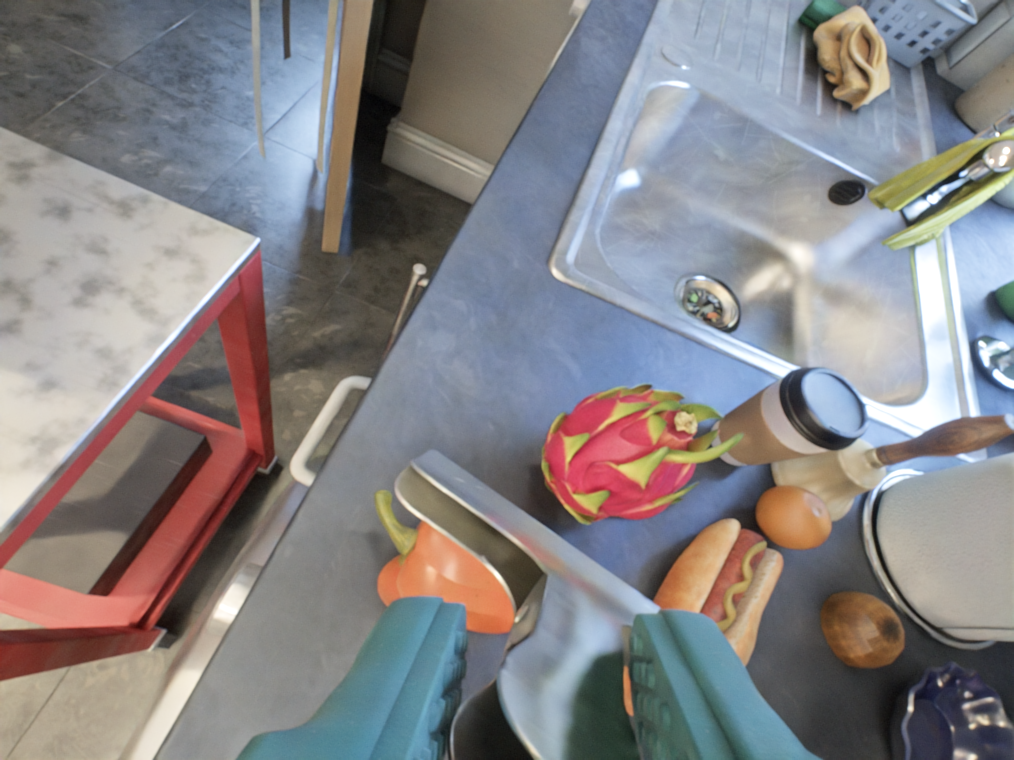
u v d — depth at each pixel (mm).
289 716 287
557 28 1220
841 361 733
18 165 431
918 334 646
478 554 104
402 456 369
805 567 437
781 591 420
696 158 806
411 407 386
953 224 787
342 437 361
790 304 839
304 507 334
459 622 78
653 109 742
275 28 1773
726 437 436
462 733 66
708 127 763
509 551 109
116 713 926
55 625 797
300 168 1559
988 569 388
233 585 401
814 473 448
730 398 492
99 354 390
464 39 1296
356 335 1385
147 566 853
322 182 1562
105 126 1412
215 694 281
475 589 282
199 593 1039
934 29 942
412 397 390
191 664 466
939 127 928
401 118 1534
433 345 414
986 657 458
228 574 520
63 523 761
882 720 400
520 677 66
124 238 434
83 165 449
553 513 386
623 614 100
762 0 925
